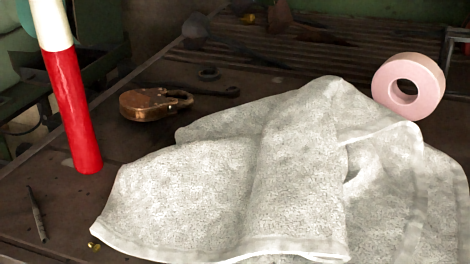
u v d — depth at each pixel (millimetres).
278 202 299
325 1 784
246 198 335
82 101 384
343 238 289
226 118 422
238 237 297
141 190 357
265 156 338
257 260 289
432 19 734
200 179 347
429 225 343
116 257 334
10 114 820
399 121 360
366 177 359
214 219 322
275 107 384
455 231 338
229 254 288
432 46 649
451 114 492
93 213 375
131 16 988
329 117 350
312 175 317
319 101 363
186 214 330
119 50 823
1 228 364
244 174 353
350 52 640
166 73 600
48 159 442
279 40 688
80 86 378
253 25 760
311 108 360
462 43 611
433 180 389
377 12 761
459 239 331
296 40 684
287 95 430
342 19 762
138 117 481
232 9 766
